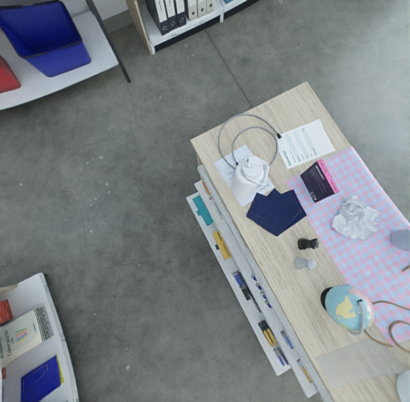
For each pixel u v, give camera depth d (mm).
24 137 2090
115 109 2131
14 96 1913
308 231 953
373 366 863
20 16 1840
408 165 1985
